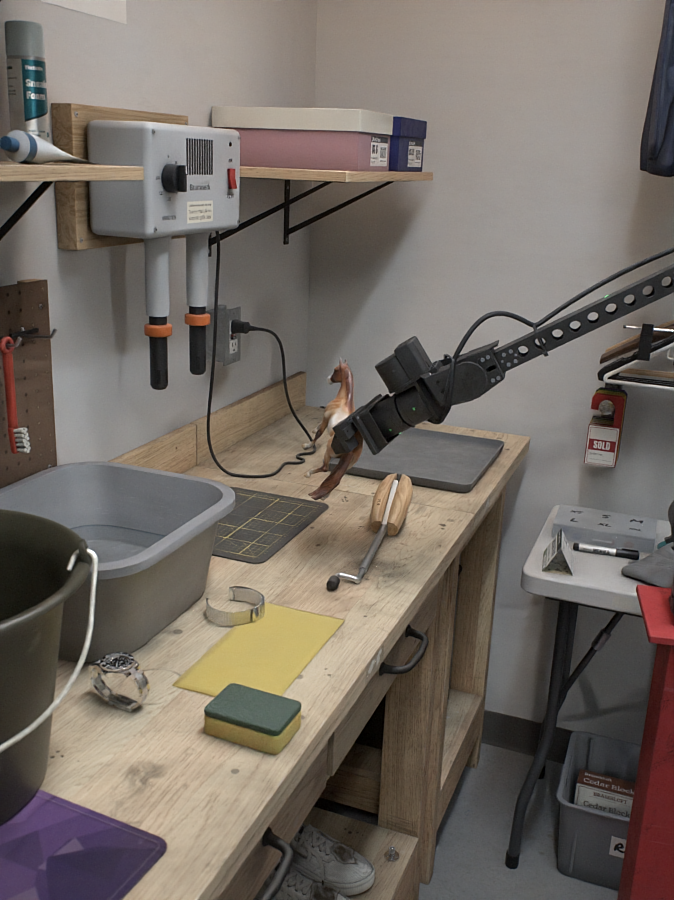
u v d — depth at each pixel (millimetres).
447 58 2131
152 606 1210
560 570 1885
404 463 1988
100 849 858
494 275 2220
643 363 2146
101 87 1498
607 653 2363
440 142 2186
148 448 1746
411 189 2240
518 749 2525
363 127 1722
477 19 2085
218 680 1143
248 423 2133
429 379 1356
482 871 2093
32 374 1401
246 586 1401
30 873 827
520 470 2322
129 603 1157
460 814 2274
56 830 880
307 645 1233
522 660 2456
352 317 2381
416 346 1371
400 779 1852
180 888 821
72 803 917
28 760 888
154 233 1419
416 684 1781
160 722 1059
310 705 1103
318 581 1427
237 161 1627
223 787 954
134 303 1673
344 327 2397
